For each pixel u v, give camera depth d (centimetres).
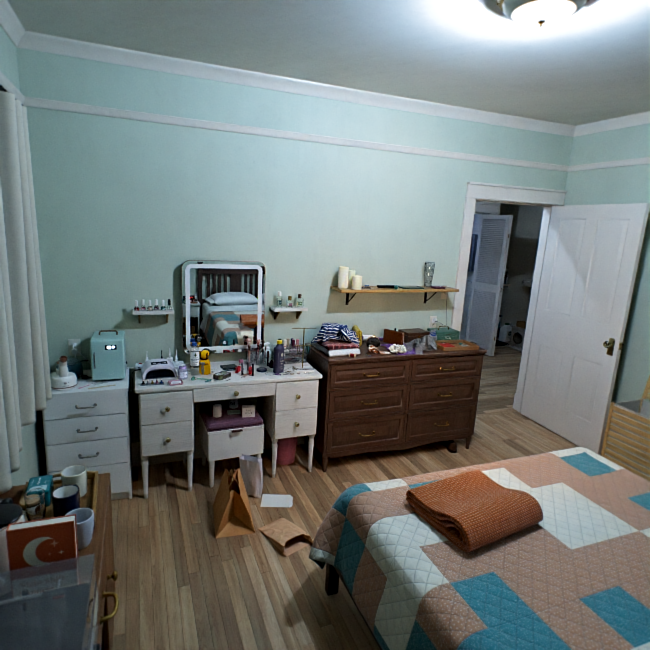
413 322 396.1
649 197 356.3
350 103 334.8
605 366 374.5
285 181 329.8
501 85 303.9
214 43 256.5
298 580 236.1
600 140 391.7
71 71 270.8
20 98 257.0
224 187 315.6
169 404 285.7
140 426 284.1
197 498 300.0
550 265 426.5
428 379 354.2
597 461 251.5
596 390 383.6
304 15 215.9
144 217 301.5
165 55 280.2
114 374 287.0
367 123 342.7
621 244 360.0
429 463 359.8
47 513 160.8
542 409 438.9
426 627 151.8
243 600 222.2
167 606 216.8
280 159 325.2
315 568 244.8
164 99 291.1
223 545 258.4
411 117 354.4
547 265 429.9
